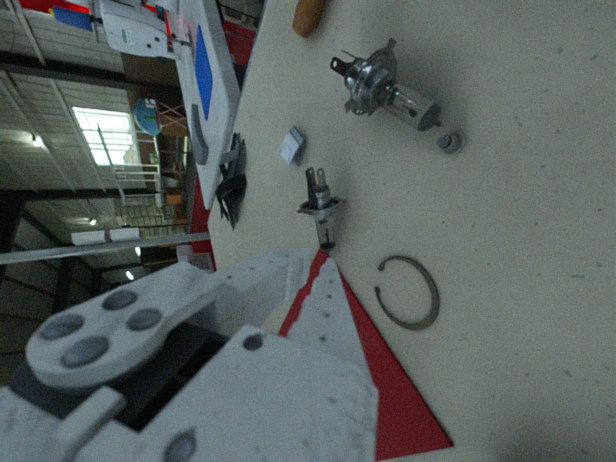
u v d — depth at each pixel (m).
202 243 6.594
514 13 0.118
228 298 0.070
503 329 0.138
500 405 0.144
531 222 0.122
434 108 0.143
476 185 0.141
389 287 0.206
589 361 0.111
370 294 0.226
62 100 5.899
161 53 0.812
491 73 0.128
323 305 0.078
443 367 0.172
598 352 0.108
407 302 0.192
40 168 7.710
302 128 0.289
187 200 8.460
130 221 9.847
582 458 0.117
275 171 0.367
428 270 0.173
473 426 0.159
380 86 0.159
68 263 12.333
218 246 0.817
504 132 0.127
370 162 0.206
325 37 0.235
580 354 0.113
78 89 5.864
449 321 0.164
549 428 0.126
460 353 0.161
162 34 0.763
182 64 1.050
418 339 0.187
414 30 0.160
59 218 10.431
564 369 0.118
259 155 0.413
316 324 0.069
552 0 0.107
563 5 0.104
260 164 0.414
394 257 0.194
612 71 0.095
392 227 0.195
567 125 0.107
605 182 0.100
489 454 0.153
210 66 0.654
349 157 0.227
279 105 0.331
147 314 0.050
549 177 0.114
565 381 0.118
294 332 0.065
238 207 0.559
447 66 0.146
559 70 0.107
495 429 0.148
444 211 0.158
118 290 0.058
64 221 10.570
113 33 0.726
